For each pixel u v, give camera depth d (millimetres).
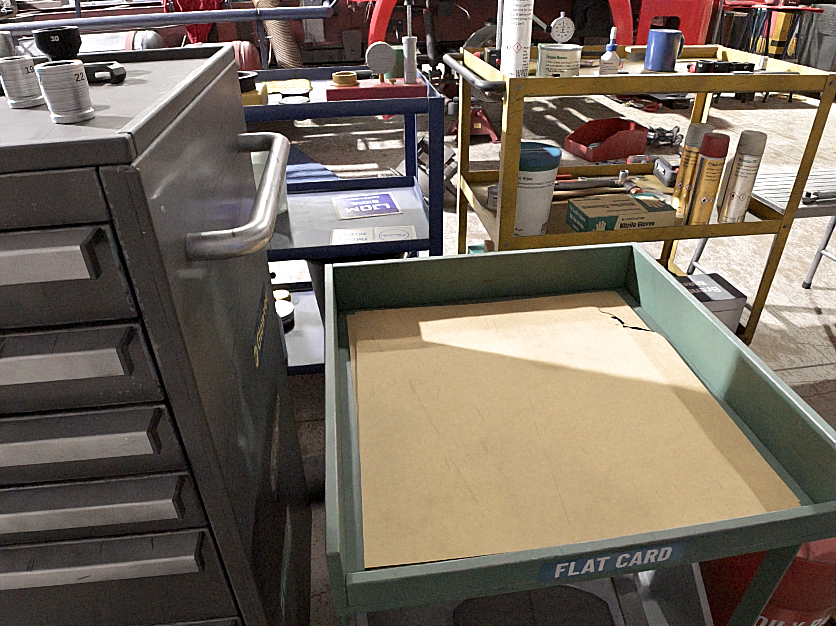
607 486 581
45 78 375
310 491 1294
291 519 831
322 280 1484
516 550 519
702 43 3302
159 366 393
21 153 307
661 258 2028
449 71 4728
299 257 1313
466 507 562
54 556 464
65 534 468
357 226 1473
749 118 4551
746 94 5104
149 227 337
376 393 712
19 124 398
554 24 1380
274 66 3861
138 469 440
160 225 359
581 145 3577
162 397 408
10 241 321
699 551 512
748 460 606
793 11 4752
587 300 903
